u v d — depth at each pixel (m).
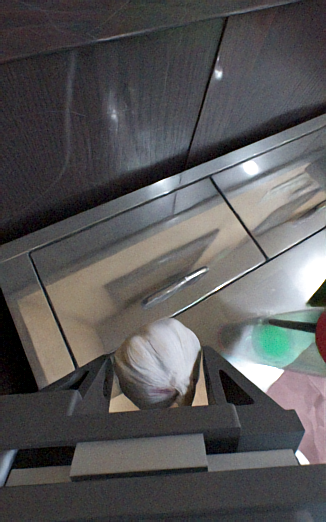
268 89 0.364
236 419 0.072
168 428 0.071
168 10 0.190
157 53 0.228
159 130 0.321
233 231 0.380
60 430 0.073
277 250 0.377
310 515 0.058
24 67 0.185
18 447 0.073
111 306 0.319
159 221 0.371
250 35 0.261
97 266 0.335
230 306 0.340
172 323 0.130
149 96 0.266
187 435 0.071
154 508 0.056
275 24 0.268
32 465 0.079
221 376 0.117
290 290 0.359
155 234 0.362
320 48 0.343
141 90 0.254
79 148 0.279
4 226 0.329
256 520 0.056
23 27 0.155
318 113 0.530
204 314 0.332
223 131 0.395
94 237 0.349
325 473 0.059
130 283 0.333
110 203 0.374
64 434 0.072
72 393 0.084
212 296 0.342
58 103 0.222
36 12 0.152
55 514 0.057
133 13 0.180
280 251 0.378
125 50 0.211
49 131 0.241
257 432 0.089
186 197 0.391
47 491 0.061
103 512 0.056
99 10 0.168
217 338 0.323
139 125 0.295
